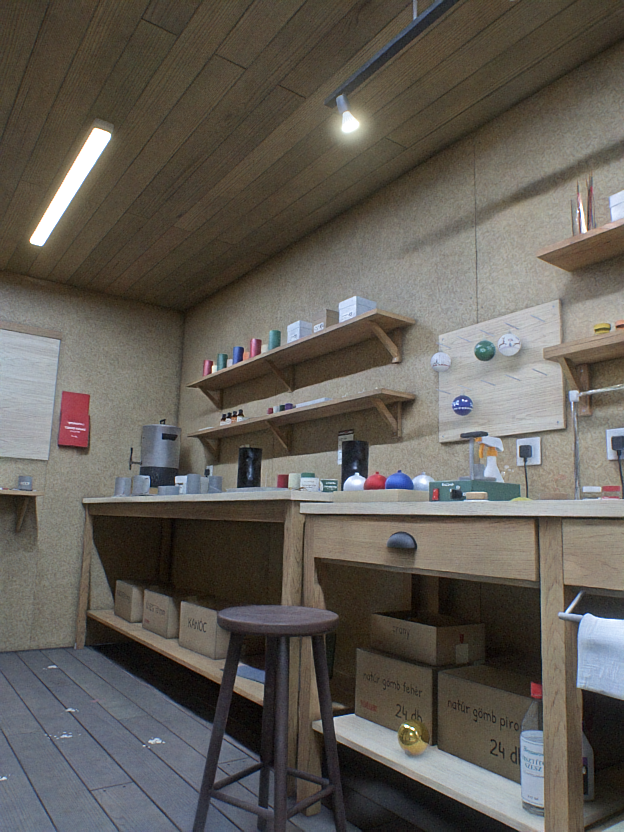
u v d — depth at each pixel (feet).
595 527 3.591
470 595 6.687
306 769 5.579
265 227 10.129
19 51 6.337
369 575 8.072
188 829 5.204
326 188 8.875
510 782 4.399
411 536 4.808
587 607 5.581
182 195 9.185
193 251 11.129
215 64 6.475
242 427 10.622
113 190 9.090
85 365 12.977
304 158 8.148
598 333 5.405
